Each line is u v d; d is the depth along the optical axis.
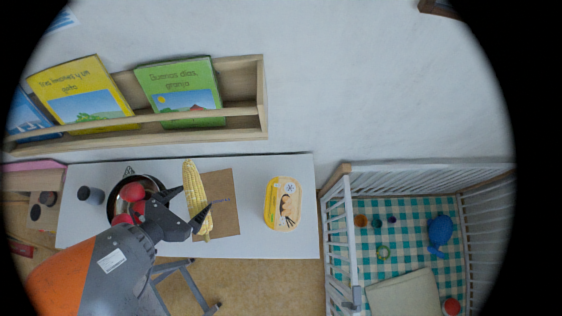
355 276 0.827
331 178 1.121
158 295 0.945
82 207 0.889
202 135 0.484
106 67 0.418
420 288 1.257
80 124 0.434
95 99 0.456
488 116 0.562
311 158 0.839
